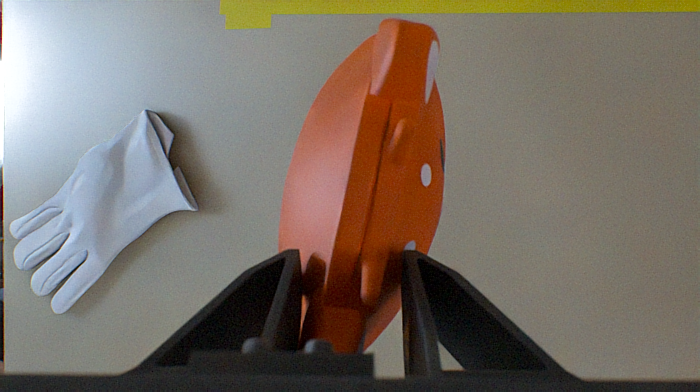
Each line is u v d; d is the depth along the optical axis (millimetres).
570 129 255
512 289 276
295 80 330
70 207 432
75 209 426
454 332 119
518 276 273
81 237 428
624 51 241
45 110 461
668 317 242
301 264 132
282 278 110
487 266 281
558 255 263
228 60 355
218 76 361
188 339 102
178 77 379
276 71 337
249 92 349
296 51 328
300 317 129
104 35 415
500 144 272
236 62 352
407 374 113
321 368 63
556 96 257
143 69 396
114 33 409
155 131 386
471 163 280
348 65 147
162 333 411
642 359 249
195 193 381
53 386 57
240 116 355
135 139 395
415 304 102
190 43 371
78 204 422
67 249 446
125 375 58
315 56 322
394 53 104
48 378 58
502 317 104
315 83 324
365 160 107
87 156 414
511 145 269
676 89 233
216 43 359
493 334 106
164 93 388
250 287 114
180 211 390
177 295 399
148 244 410
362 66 133
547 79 258
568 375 93
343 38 311
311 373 62
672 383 57
